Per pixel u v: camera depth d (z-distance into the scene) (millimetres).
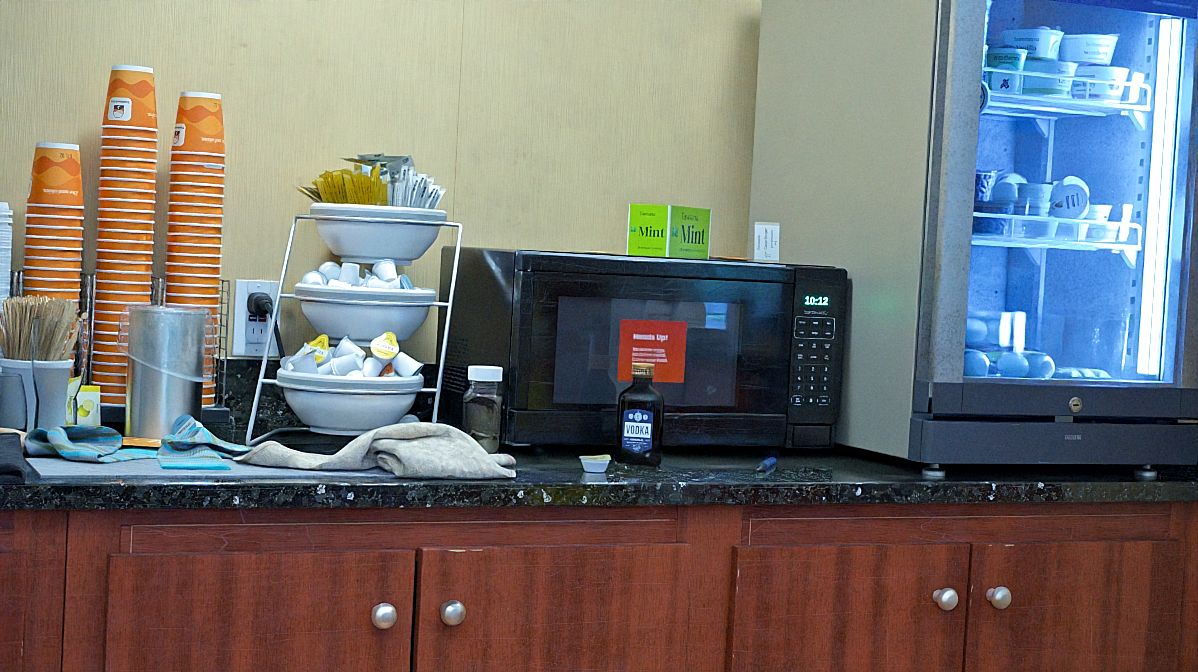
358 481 2209
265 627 2167
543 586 2307
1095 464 2884
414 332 2910
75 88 2679
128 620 2102
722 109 3104
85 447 2254
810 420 2744
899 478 2547
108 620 2093
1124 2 2662
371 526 2232
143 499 2093
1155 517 2717
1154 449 2720
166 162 2738
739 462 2640
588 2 2994
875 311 2698
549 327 2567
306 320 2838
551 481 2308
